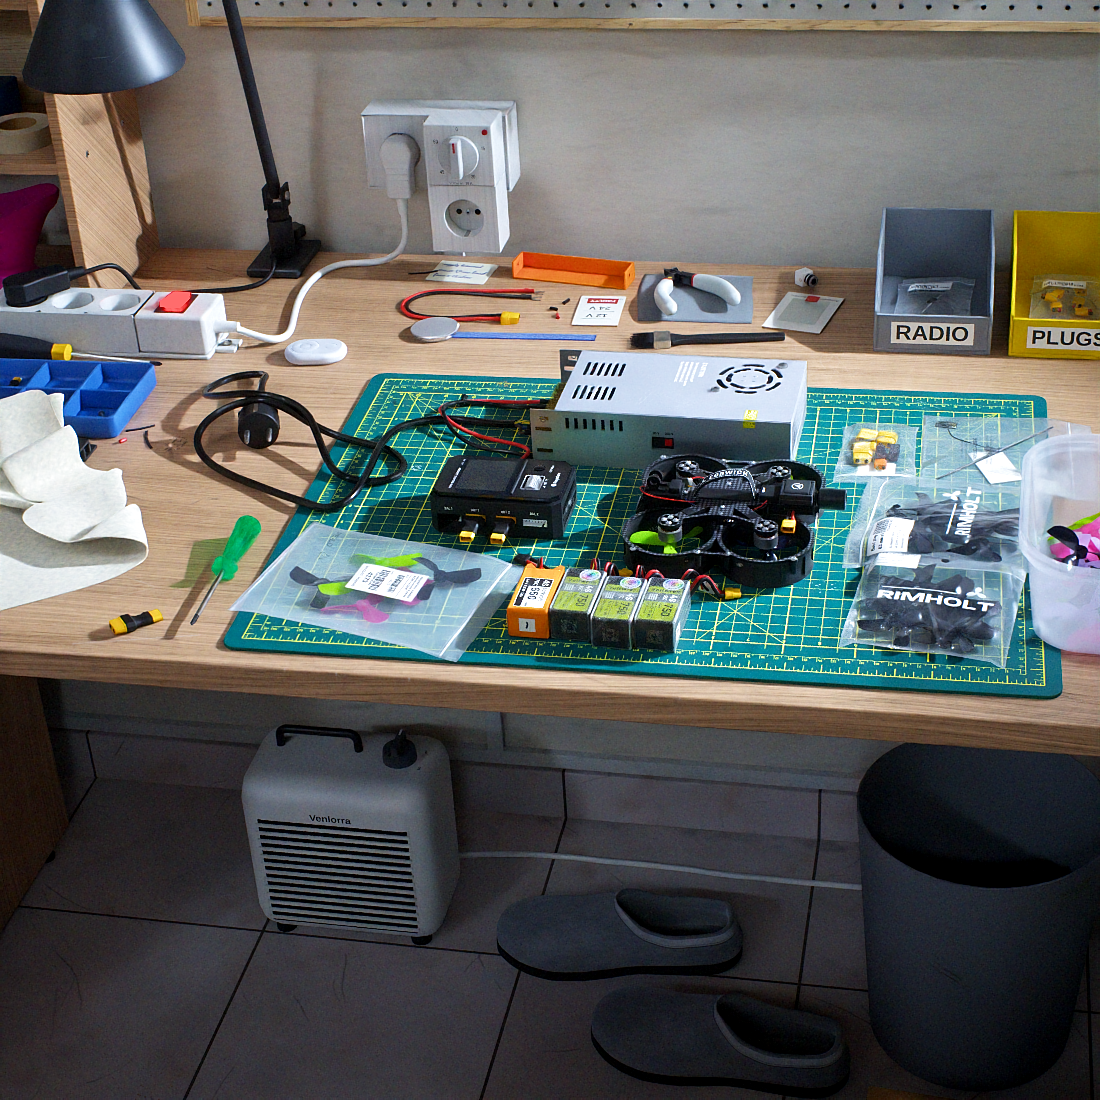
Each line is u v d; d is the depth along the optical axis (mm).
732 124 1967
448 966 2240
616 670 1415
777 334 1861
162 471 1709
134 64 1576
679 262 2030
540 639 1453
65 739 2548
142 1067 2132
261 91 2047
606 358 1729
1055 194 1939
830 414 1726
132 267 2072
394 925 2245
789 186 1988
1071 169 1923
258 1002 2207
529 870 2373
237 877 2390
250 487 1677
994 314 1886
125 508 1611
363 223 2102
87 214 1958
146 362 1887
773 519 1542
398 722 2441
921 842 2133
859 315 1900
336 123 2049
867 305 1918
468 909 2320
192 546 1599
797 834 2394
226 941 2295
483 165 1942
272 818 2198
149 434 1769
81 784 2563
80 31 1565
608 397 1667
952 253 1940
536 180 2038
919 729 1362
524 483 1582
